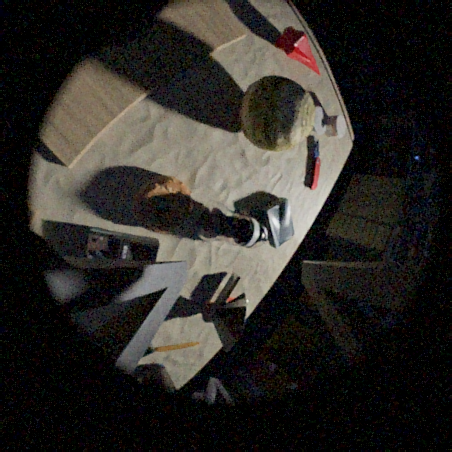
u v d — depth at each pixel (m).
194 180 0.271
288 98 0.197
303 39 0.260
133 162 0.216
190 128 0.252
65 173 0.167
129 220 0.226
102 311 0.214
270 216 0.342
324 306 0.052
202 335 0.341
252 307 0.415
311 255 2.191
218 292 0.341
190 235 0.284
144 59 0.180
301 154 0.407
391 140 2.554
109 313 0.221
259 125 0.224
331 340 1.557
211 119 0.267
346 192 2.242
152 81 0.194
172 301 0.061
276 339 2.257
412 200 1.686
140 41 0.169
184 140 0.250
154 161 0.232
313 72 0.389
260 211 0.362
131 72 0.176
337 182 2.243
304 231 0.475
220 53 0.249
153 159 0.231
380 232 1.596
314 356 3.950
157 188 0.215
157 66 0.192
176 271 0.066
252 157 0.326
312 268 0.065
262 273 0.406
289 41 0.273
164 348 0.283
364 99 2.553
